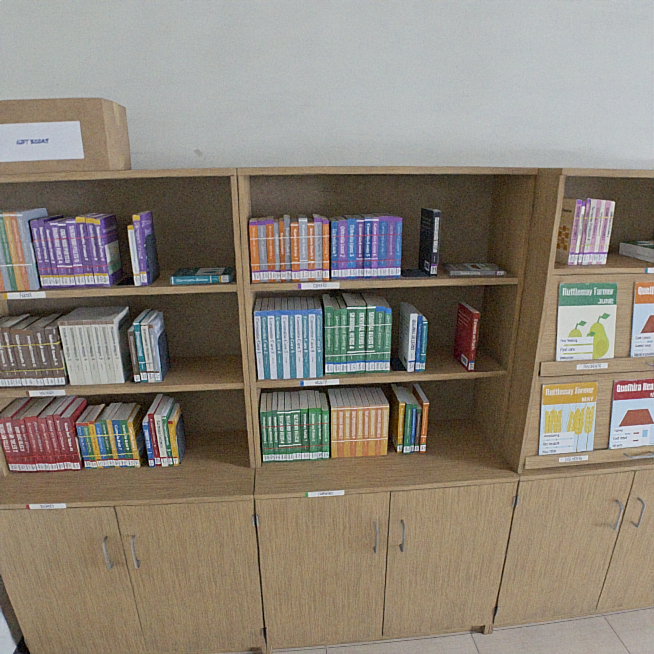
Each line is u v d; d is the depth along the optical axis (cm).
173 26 144.9
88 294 142.3
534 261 145.7
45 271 142.1
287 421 163.9
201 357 177.2
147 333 150.5
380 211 167.3
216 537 156.6
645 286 149.0
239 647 174.6
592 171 128.8
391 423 181.1
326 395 188.8
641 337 151.3
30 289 141.8
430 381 190.8
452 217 170.1
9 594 158.0
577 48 156.8
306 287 147.5
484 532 166.1
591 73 159.8
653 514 171.5
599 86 161.5
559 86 160.5
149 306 171.1
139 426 168.3
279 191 162.1
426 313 181.2
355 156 162.7
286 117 156.7
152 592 162.3
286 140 159.1
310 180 161.8
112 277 147.4
